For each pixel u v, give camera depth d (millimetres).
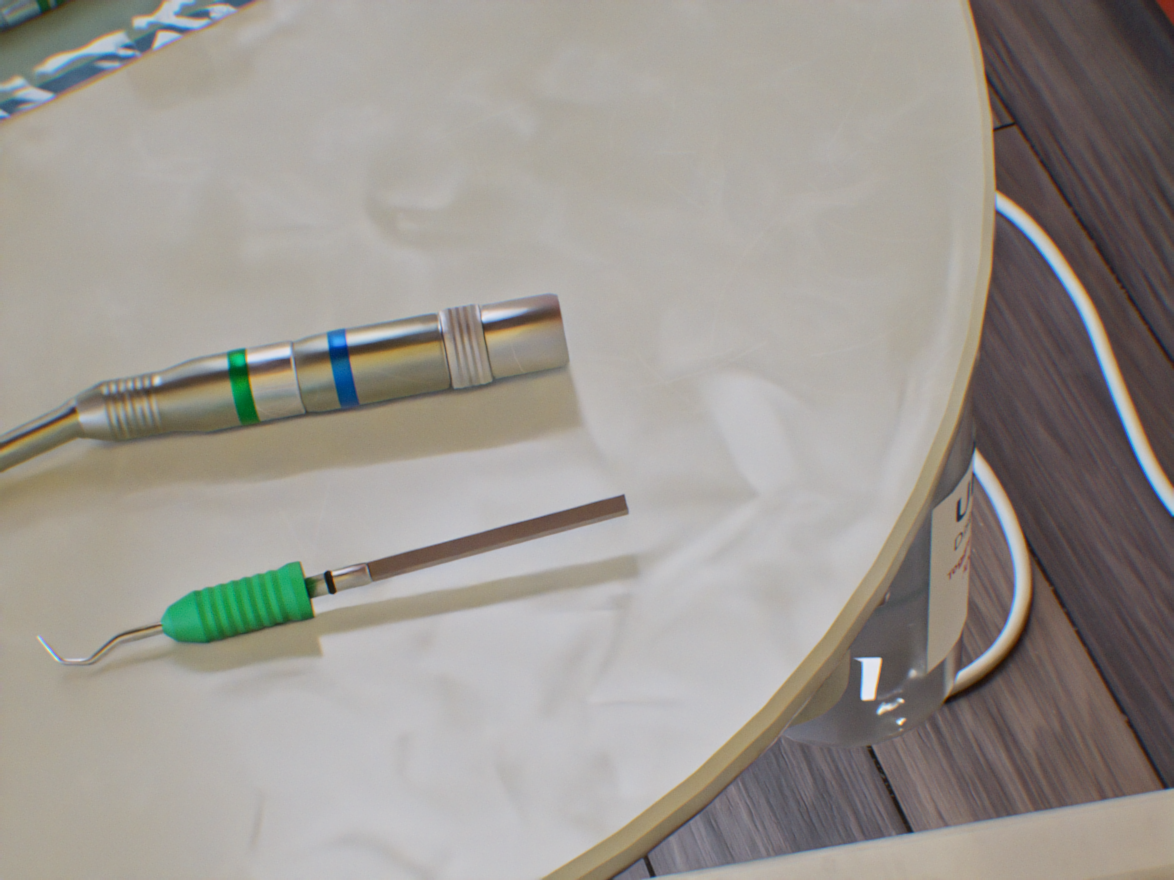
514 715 658
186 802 650
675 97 793
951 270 740
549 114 793
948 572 940
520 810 641
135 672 676
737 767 649
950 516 917
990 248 746
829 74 795
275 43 822
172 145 797
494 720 658
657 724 653
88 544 703
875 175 766
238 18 830
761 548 685
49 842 646
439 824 640
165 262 767
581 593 680
